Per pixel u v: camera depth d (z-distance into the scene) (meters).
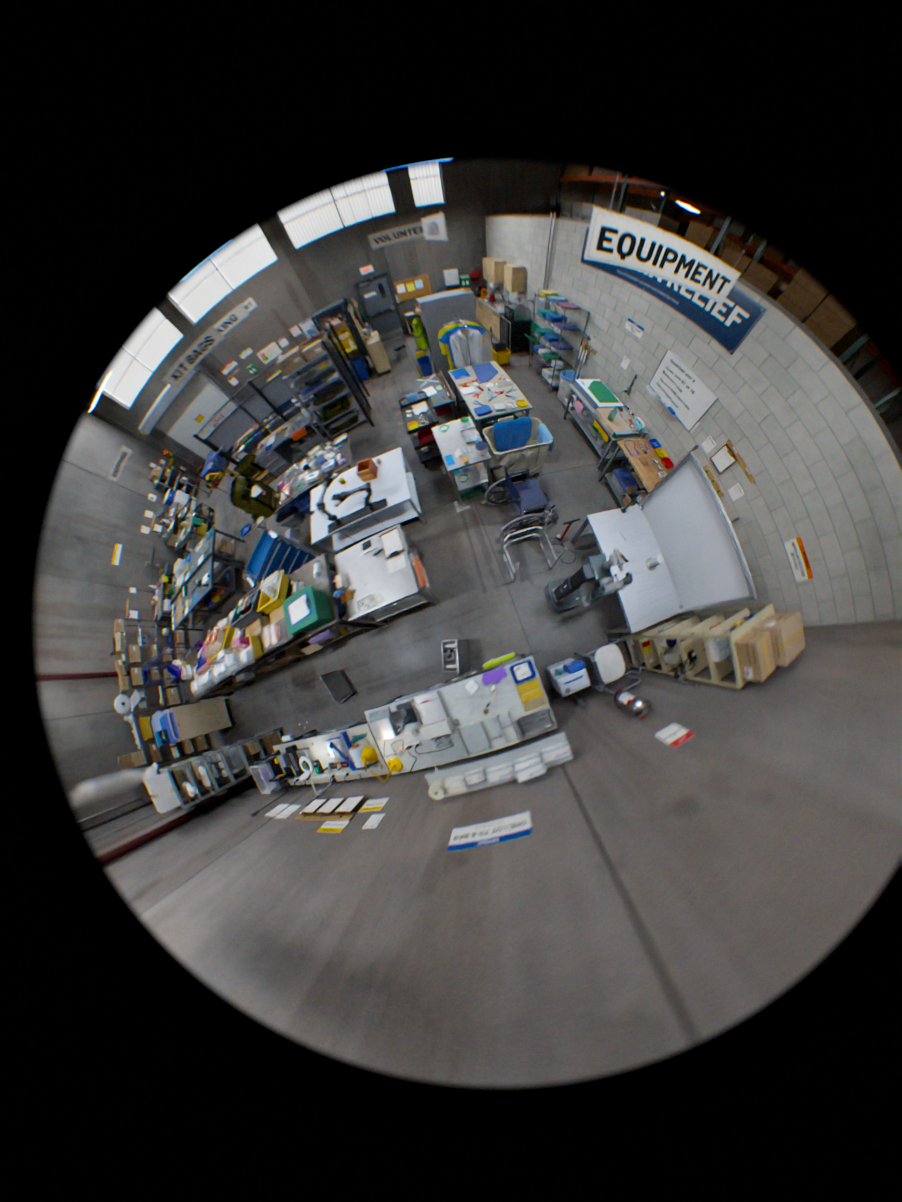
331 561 3.212
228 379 1.908
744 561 1.338
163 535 2.499
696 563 1.923
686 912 0.279
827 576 0.933
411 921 0.505
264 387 1.744
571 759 1.586
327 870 0.793
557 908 0.500
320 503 2.032
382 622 2.947
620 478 2.876
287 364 1.489
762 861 0.266
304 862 0.830
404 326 3.368
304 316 1.754
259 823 1.233
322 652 3.125
